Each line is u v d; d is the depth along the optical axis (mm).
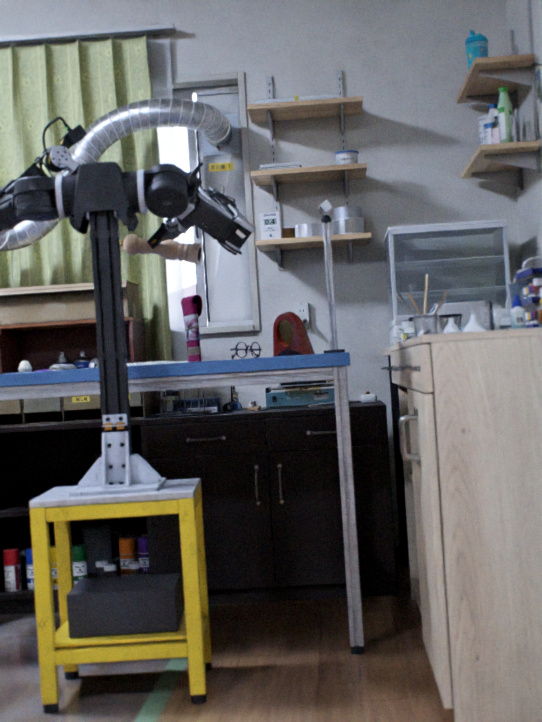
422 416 2398
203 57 4324
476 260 3989
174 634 2656
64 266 4255
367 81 4290
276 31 4309
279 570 3685
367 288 4289
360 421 3672
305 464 3681
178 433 3704
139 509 2623
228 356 4317
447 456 2287
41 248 4305
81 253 4278
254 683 2765
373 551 3669
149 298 4286
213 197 3057
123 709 2615
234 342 4316
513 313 2605
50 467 4206
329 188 4297
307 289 4301
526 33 3863
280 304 4307
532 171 3912
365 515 3671
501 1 4263
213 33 4322
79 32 4264
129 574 3905
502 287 4043
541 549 2277
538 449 2277
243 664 2950
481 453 2284
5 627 3584
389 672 2788
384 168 4286
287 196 4306
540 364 2277
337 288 4295
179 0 4329
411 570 3616
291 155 4305
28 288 3952
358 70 4292
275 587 3724
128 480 2709
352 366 4292
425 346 2293
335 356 2973
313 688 2690
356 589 2980
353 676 2772
